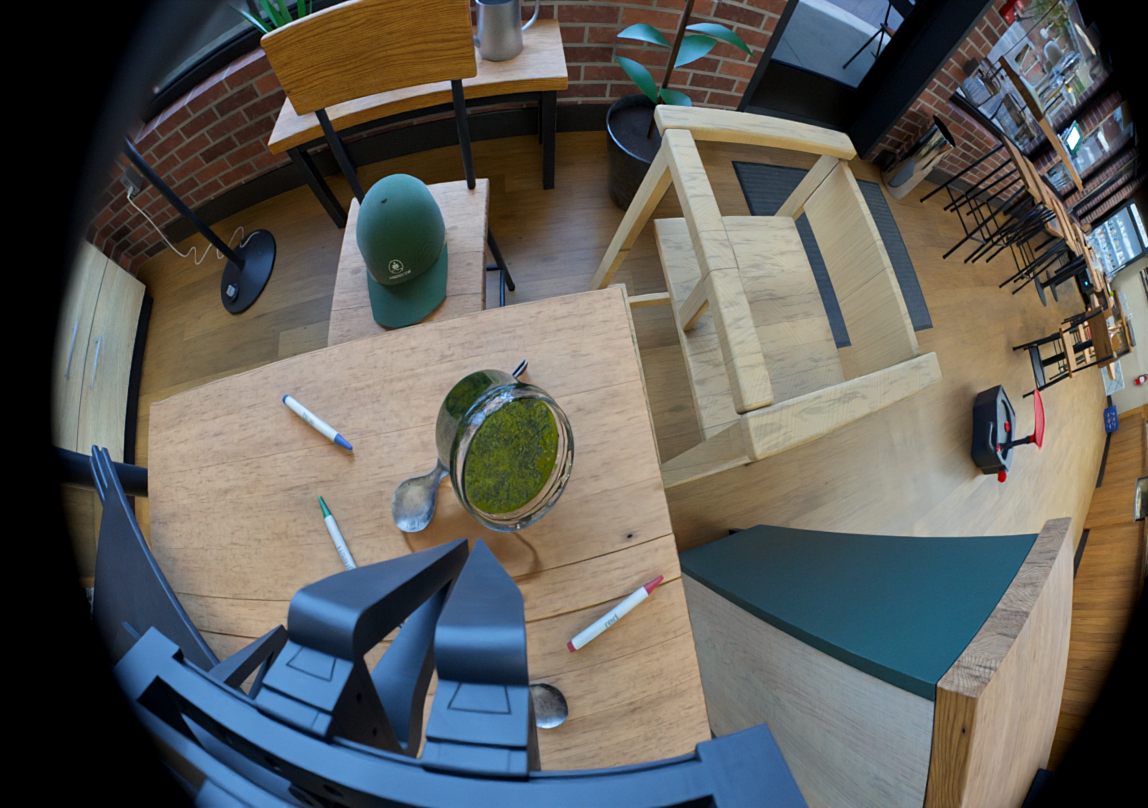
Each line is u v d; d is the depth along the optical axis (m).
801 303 0.585
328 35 0.307
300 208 1.042
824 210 0.530
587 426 0.292
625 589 0.264
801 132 0.434
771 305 0.571
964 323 1.518
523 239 1.149
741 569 0.642
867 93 1.433
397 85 0.424
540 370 0.297
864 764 0.218
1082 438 1.823
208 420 0.222
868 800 0.195
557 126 1.263
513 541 0.260
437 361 0.284
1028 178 0.994
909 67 1.150
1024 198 1.920
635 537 0.276
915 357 0.398
